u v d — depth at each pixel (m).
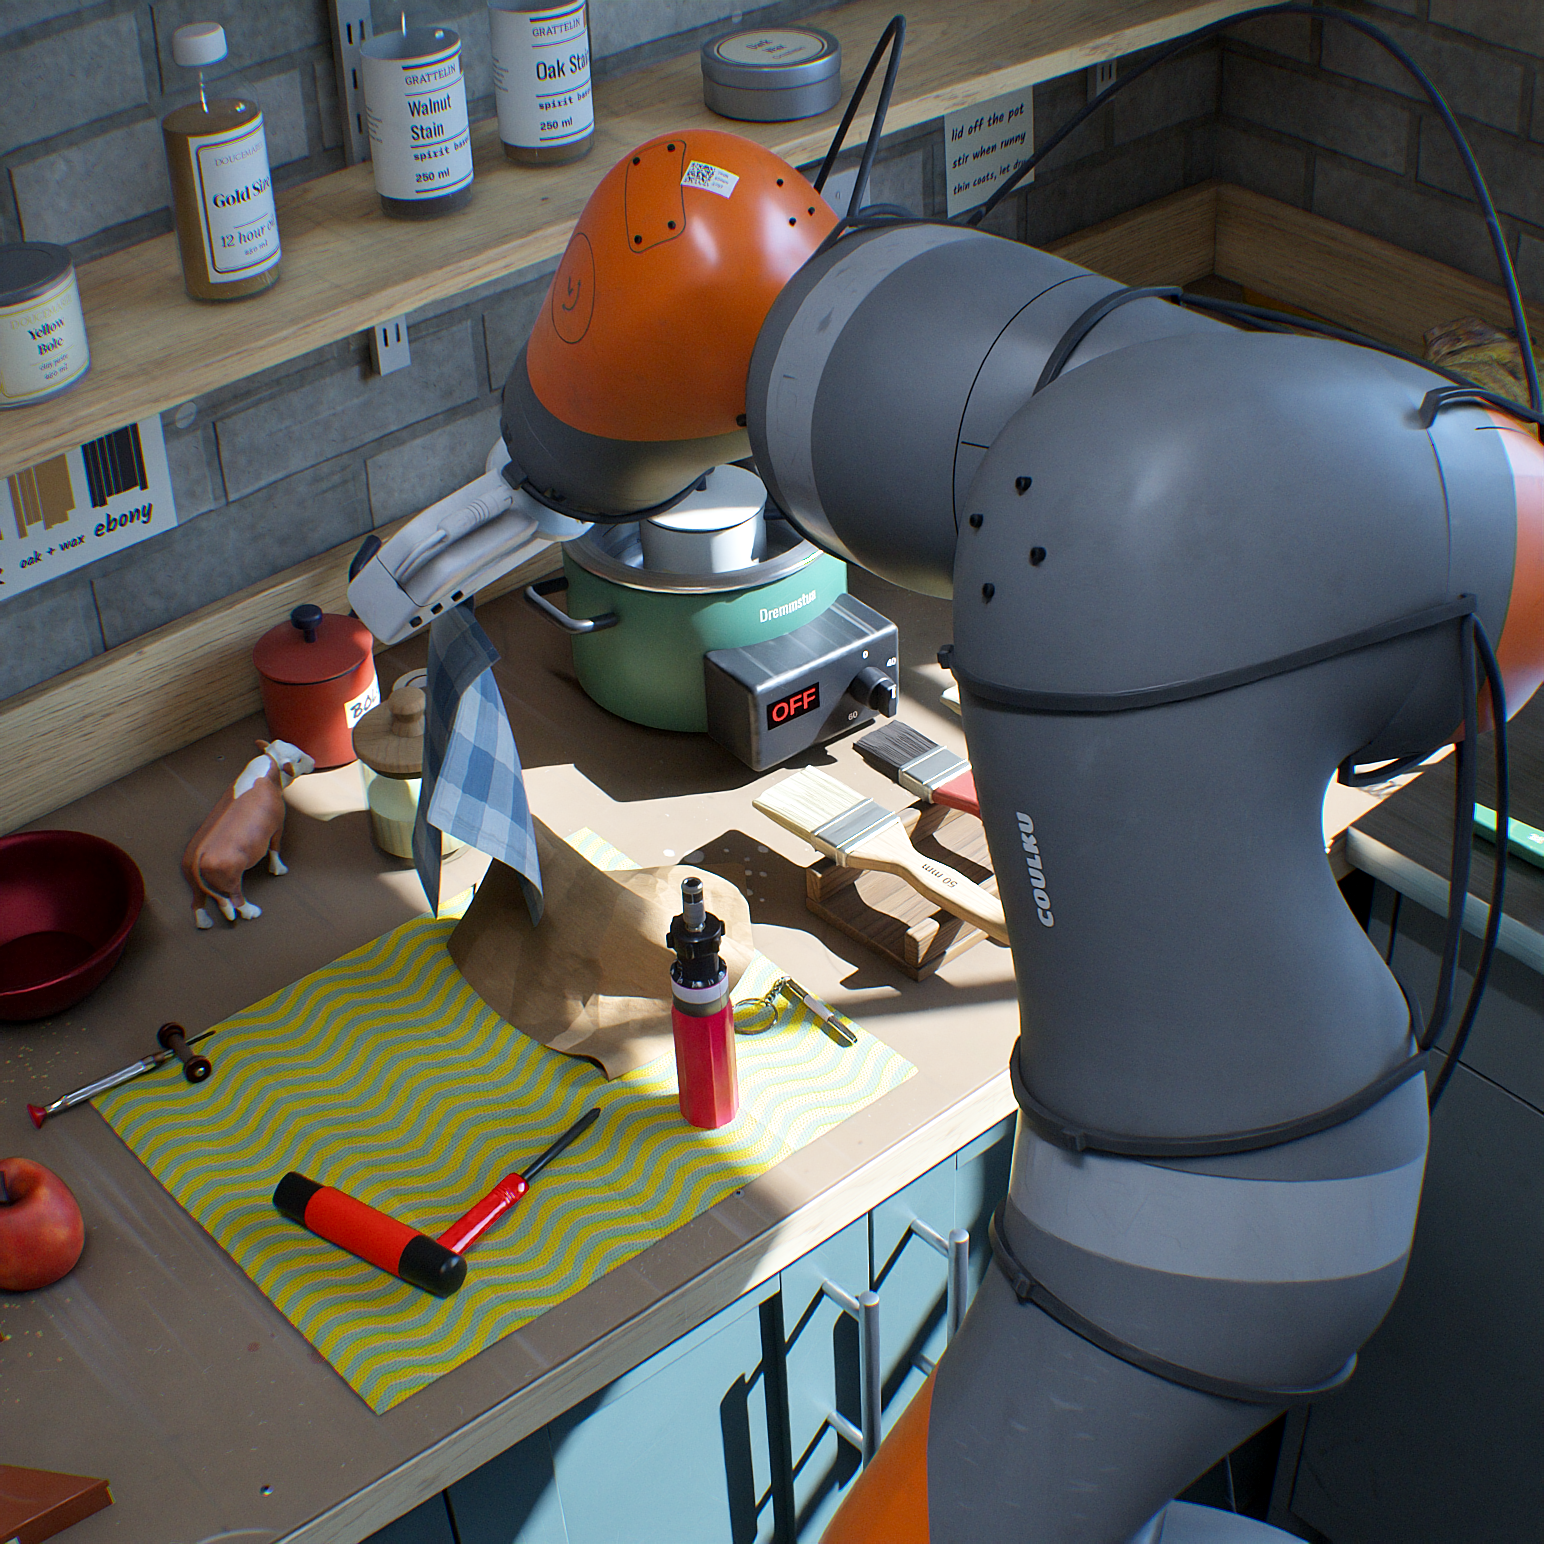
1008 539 0.681
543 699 1.686
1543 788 1.542
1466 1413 1.729
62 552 1.539
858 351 0.839
